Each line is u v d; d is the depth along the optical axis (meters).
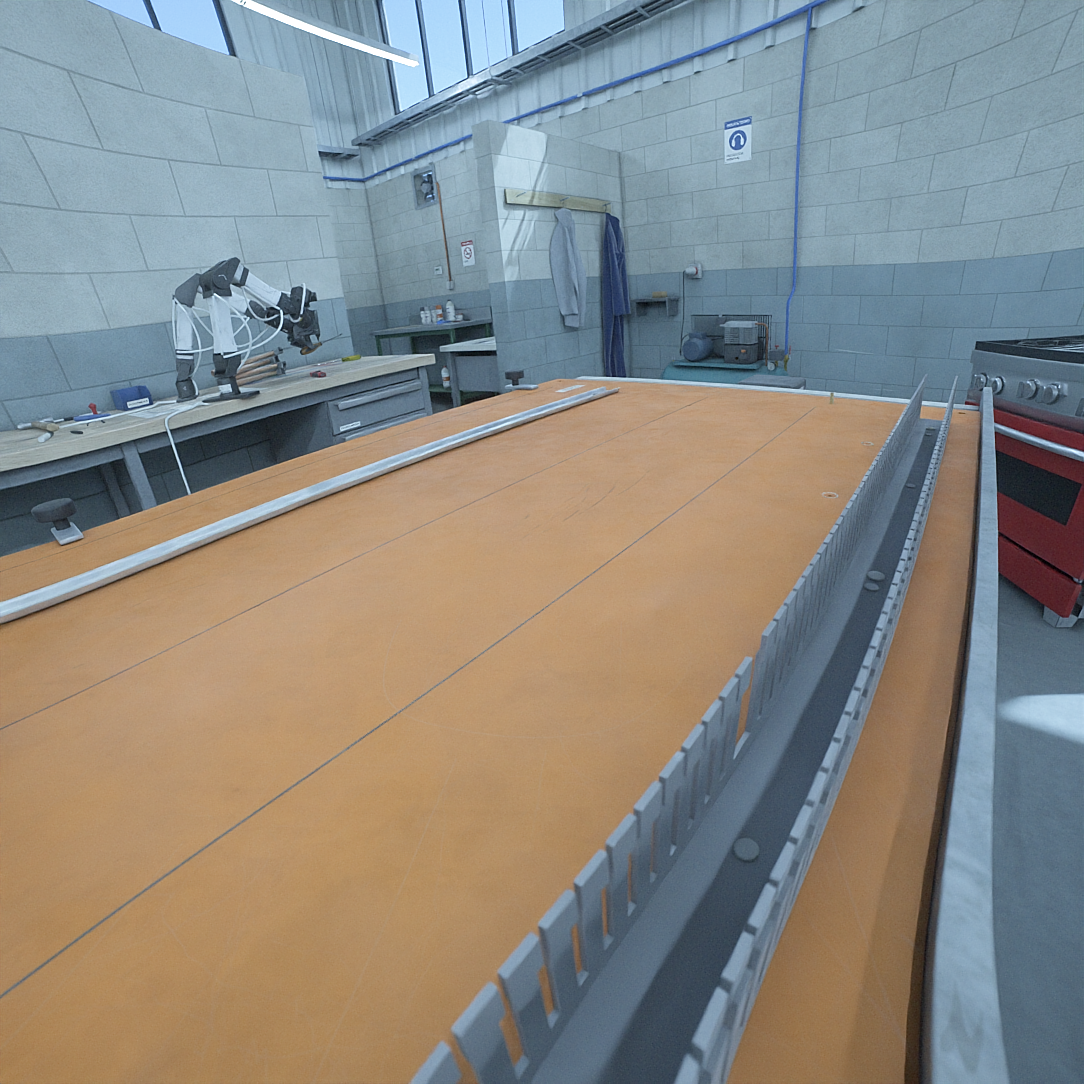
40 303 1.700
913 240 3.054
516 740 0.228
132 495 2.048
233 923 0.158
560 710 0.243
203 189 1.987
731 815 0.181
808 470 0.500
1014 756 1.184
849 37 2.868
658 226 4.067
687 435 0.641
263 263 2.245
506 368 3.698
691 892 0.157
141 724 0.249
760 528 0.395
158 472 2.110
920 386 0.550
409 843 0.184
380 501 0.522
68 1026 0.138
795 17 2.979
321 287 2.487
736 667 0.257
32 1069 0.132
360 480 0.579
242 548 0.448
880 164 3.002
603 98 3.878
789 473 0.496
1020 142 2.624
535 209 3.457
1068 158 2.554
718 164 3.587
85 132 1.703
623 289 4.215
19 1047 0.136
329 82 5.280
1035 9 2.480
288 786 0.210
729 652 0.268
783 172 3.352
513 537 0.418
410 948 0.149
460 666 0.279
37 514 0.506
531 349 3.740
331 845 0.184
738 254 3.780
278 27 4.846
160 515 0.558
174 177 1.905
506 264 3.379
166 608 0.359
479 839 0.184
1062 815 1.043
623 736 0.225
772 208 3.494
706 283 4.027
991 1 2.541
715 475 0.506
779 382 1.074
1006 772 1.148
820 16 2.911
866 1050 0.118
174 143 1.882
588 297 4.099
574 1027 0.126
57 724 0.252
